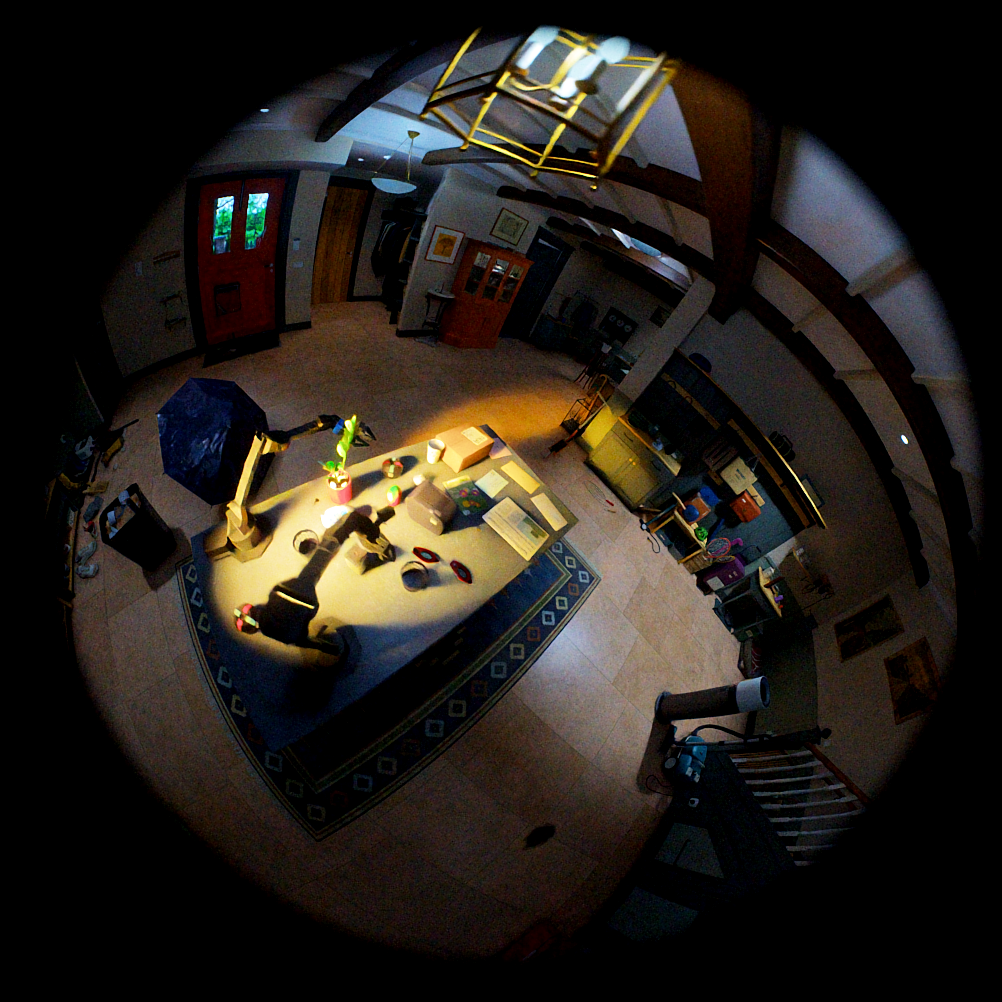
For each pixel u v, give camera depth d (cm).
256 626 53.1
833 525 165.0
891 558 104.5
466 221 243.9
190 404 81.1
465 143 19.0
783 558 221.0
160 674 42.4
